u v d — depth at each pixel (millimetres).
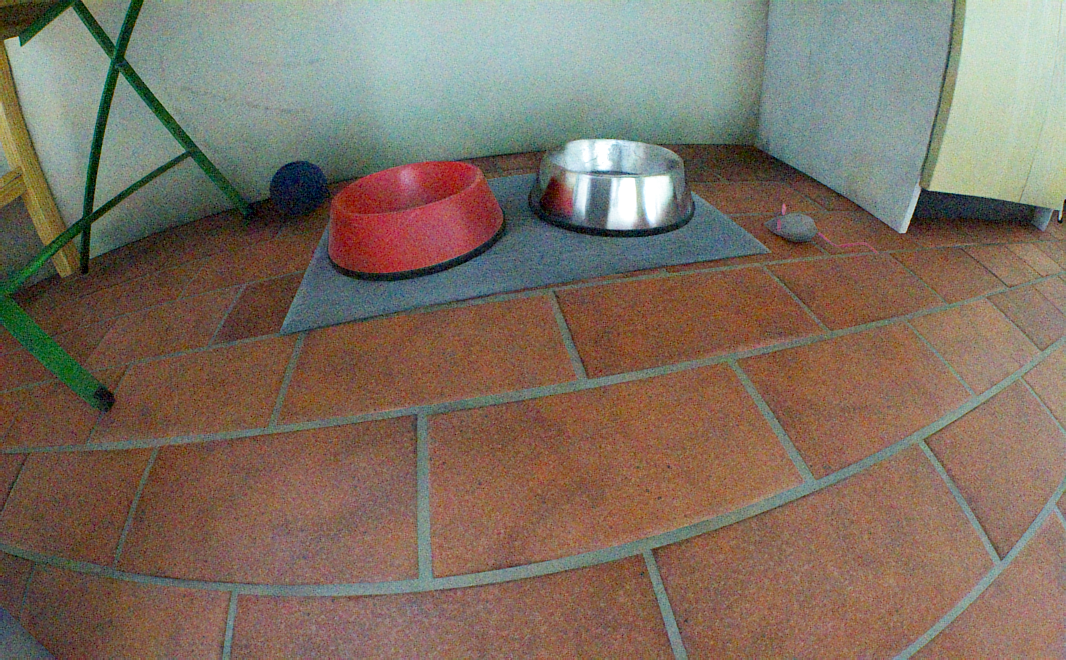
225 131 520
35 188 418
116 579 150
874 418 206
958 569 121
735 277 332
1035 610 79
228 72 464
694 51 556
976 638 90
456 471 212
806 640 124
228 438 234
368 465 217
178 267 454
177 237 549
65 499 184
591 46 542
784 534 165
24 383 290
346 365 282
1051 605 73
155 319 358
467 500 199
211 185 569
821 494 177
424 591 164
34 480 192
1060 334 226
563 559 174
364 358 286
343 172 611
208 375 283
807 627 129
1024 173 328
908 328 265
